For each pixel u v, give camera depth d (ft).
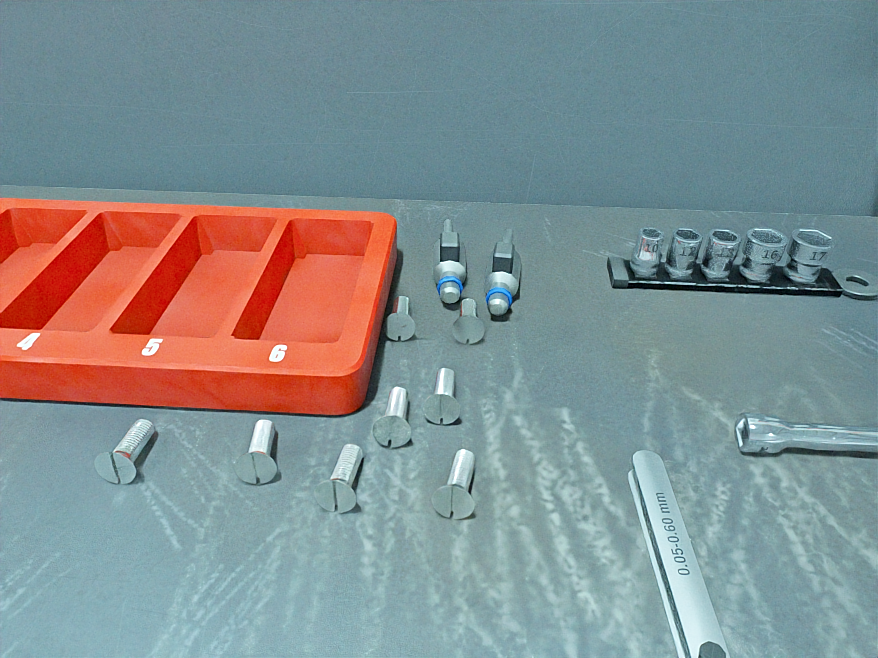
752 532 0.928
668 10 1.472
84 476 0.998
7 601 0.841
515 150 1.688
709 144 1.646
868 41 1.483
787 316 1.325
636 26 1.496
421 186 1.764
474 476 1.003
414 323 1.233
